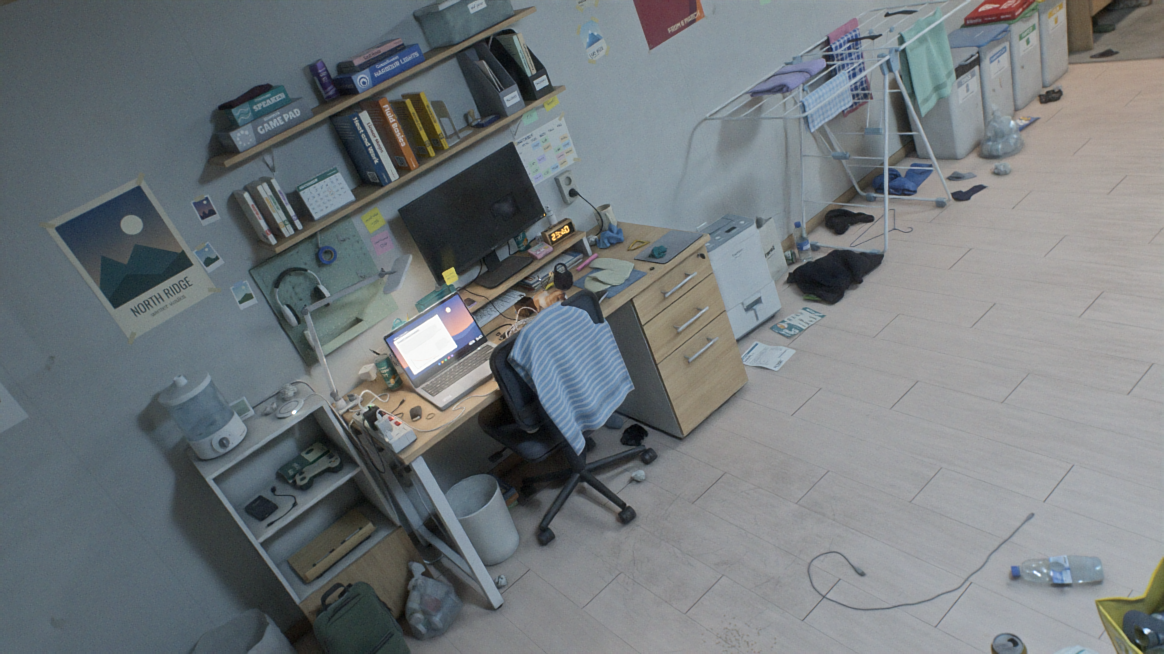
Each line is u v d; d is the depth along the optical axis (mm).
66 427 2621
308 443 3068
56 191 2493
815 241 4314
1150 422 2643
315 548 3042
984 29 4635
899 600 2419
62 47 2439
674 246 3184
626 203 3751
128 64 2540
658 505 3114
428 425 2710
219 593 2997
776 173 4285
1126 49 5067
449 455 3450
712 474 3153
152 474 2792
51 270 2522
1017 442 2762
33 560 2637
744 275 3727
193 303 2767
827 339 3623
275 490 2949
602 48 3523
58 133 2470
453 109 3181
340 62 2855
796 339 3705
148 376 2730
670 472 3248
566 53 3427
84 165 2522
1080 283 3340
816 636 2415
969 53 4421
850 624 2409
